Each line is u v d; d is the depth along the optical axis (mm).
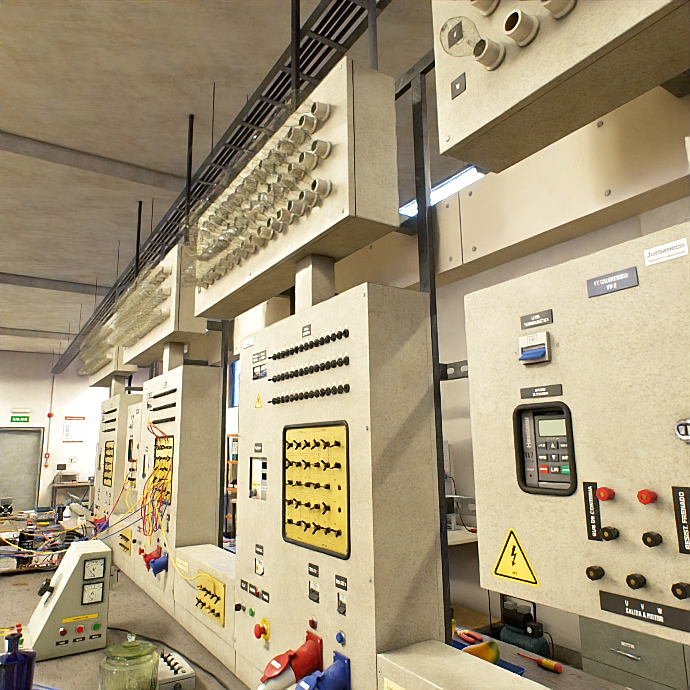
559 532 799
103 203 4900
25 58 3073
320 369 1431
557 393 821
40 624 1948
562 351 822
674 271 693
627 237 3792
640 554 698
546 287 857
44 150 3904
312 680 1180
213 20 2820
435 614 1238
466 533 4432
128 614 2400
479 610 4613
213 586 1926
